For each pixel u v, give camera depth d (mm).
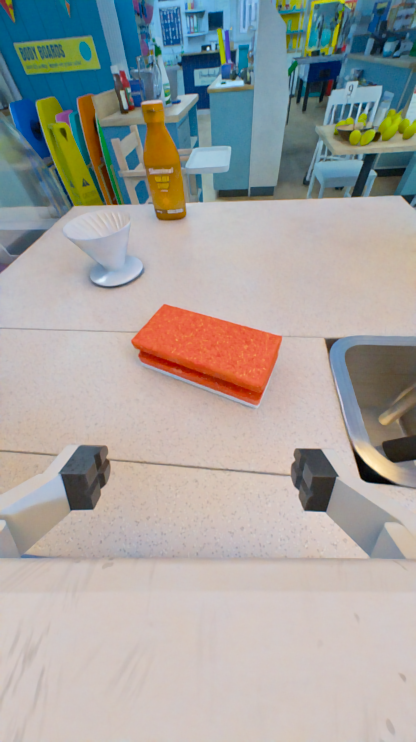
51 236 522
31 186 2455
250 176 2842
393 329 301
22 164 2349
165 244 471
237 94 2348
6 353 316
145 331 261
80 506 86
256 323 323
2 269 615
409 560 52
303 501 90
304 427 232
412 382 334
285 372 272
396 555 61
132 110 1597
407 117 1581
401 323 307
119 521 194
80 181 1649
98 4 1934
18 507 70
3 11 1904
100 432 242
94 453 90
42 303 378
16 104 2001
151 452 226
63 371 292
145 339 254
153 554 180
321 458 91
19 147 2312
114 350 308
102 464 97
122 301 369
